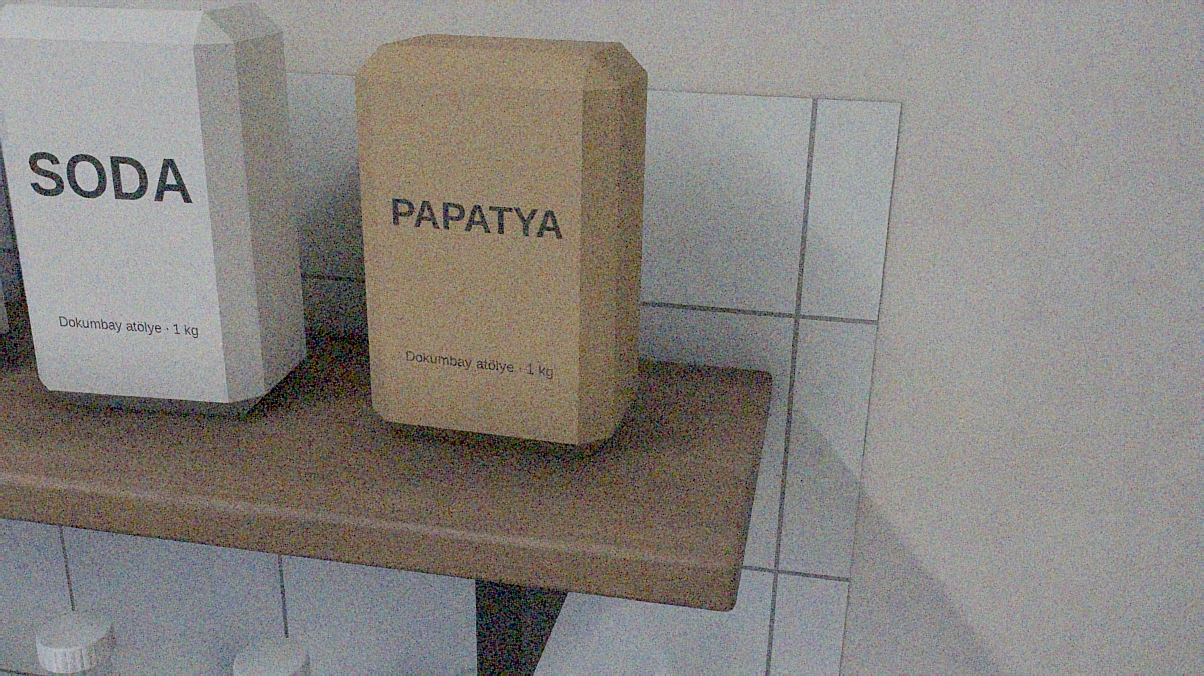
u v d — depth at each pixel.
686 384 0.579
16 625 0.768
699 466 0.492
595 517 0.448
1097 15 0.516
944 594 0.627
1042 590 0.615
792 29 0.544
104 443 0.501
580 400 0.475
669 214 0.585
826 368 0.596
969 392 0.586
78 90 0.474
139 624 0.746
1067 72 0.527
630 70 0.467
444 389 0.488
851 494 0.617
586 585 0.432
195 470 0.479
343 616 0.711
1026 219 0.552
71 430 0.513
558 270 0.458
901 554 0.624
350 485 0.469
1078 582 0.610
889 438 0.603
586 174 0.443
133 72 0.468
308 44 0.594
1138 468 0.582
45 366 0.521
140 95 0.471
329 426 0.522
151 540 0.721
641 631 0.672
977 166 0.548
